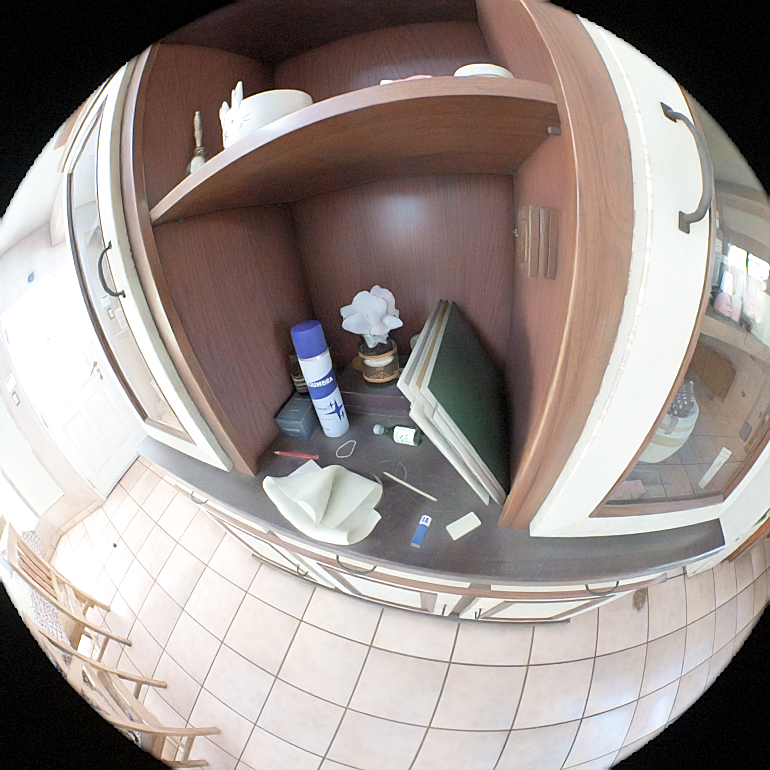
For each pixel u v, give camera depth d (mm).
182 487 679
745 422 144
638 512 220
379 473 459
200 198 208
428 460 469
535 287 306
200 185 166
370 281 572
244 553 1149
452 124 144
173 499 1434
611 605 661
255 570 1072
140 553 1036
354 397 566
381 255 526
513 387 481
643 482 294
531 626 732
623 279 120
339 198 459
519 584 284
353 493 400
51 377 830
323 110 111
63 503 932
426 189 411
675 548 208
